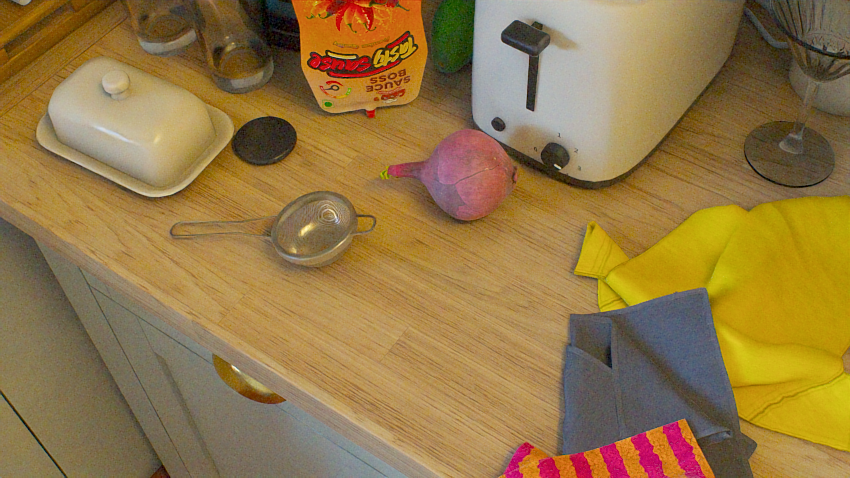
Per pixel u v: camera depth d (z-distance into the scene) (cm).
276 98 93.6
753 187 84.7
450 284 79.7
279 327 77.8
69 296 112.1
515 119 83.5
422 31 84.5
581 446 69.2
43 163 89.7
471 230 83.0
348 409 73.1
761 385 72.7
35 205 86.6
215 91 94.6
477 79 84.2
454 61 92.1
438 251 81.8
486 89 83.6
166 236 83.9
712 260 79.7
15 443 123.3
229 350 78.1
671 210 83.5
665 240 81.2
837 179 84.9
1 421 119.2
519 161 87.5
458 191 78.9
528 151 85.2
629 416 70.4
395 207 84.8
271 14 96.6
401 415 72.6
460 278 80.0
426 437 71.5
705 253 80.2
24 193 87.5
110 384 135.0
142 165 84.7
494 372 74.6
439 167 79.6
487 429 71.7
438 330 77.0
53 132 91.0
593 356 74.3
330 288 79.9
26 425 124.6
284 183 87.0
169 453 139.6
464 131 80.7
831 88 87.4
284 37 96.3
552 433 71.3
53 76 96.8
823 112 89.8
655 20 72.4
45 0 102.8
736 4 85.7
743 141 88.0
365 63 84.2
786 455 69.5
